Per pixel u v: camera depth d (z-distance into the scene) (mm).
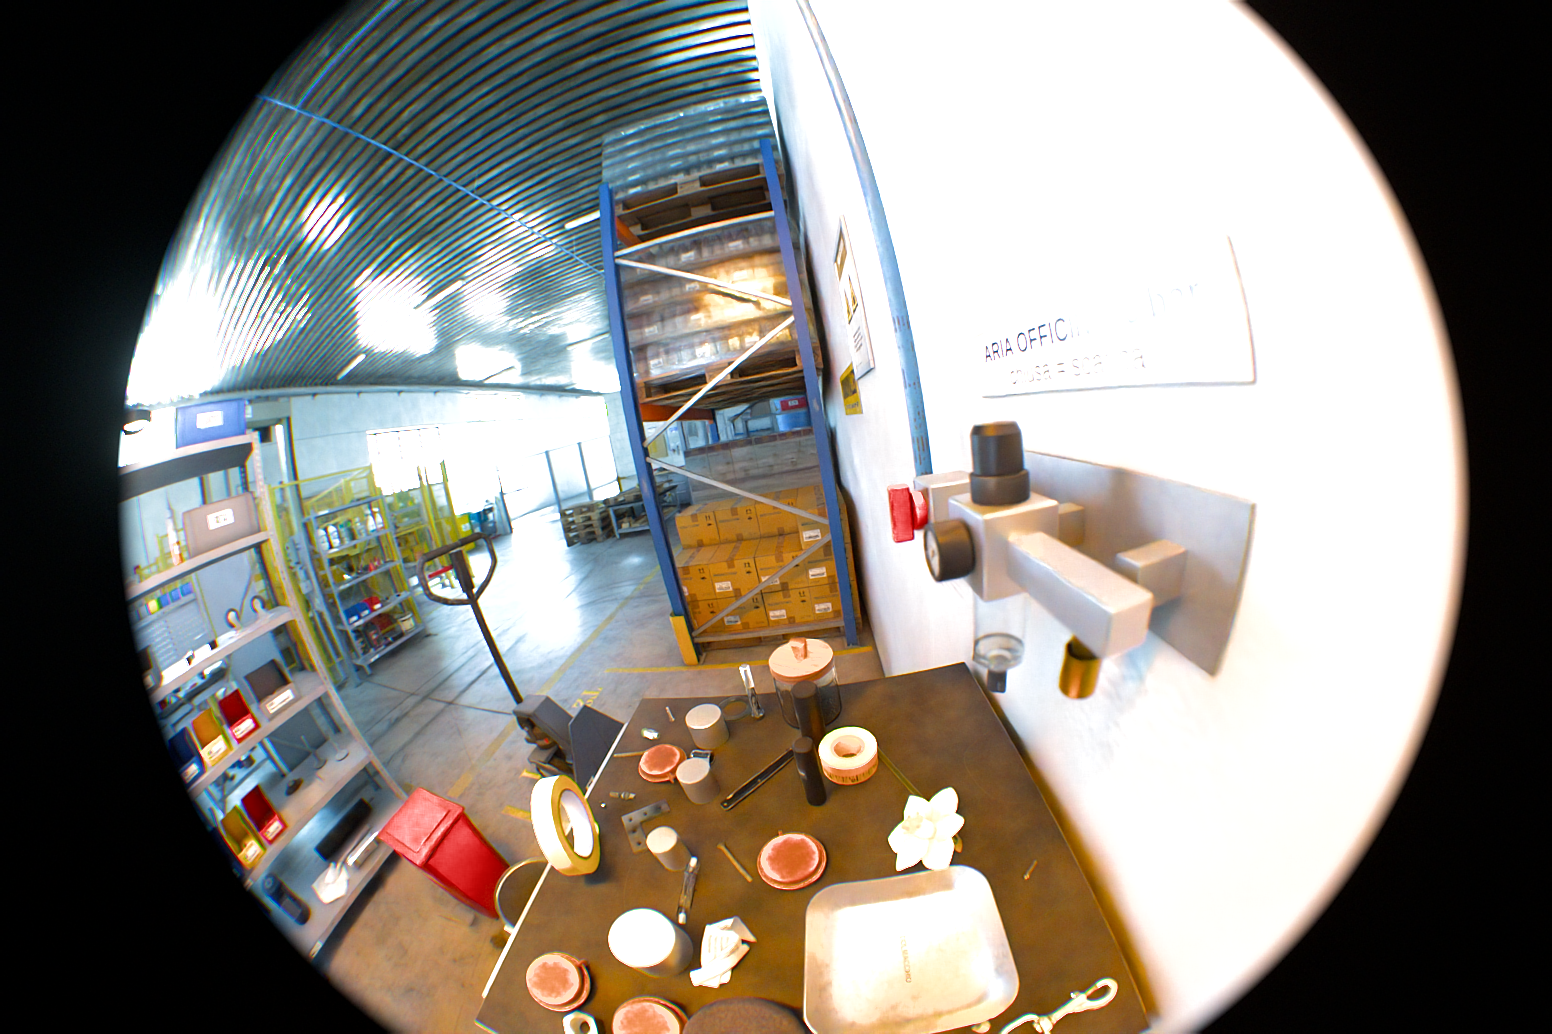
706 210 2191
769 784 387
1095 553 235
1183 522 147
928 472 439
